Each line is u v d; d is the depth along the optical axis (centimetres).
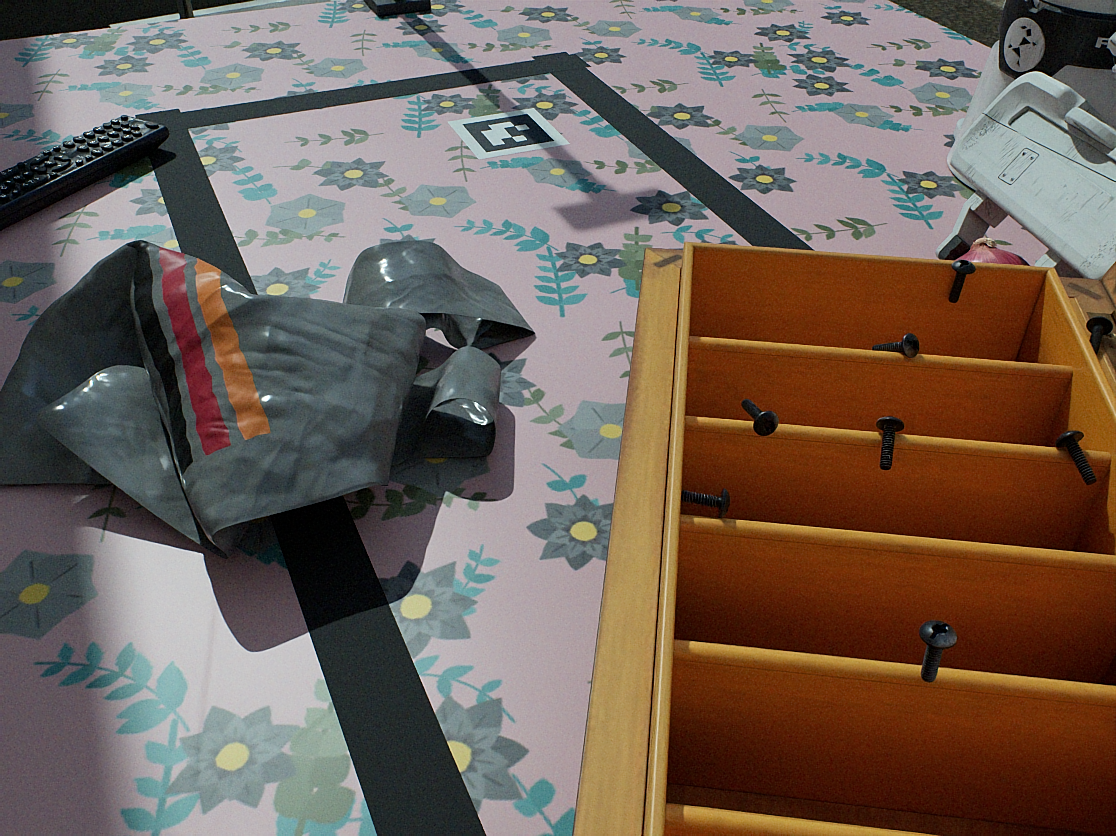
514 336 64.2
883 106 93.5
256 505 46.1
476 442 56.2
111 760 41.1
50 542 50.2
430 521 51.7
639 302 49.5
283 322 50.0
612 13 112.7
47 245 72.4
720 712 34.4
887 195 79.9
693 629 40.7
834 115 91.8
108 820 39.1
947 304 50.7
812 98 94.8
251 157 83.7
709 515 44.7
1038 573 36.6
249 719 42.6
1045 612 37.7
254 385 48.6
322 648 45.4
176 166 82.3
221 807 39.5
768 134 88.5
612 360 62.5
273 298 50.5
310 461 47.5
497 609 47.3
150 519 51.5
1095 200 55.8
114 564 49.2
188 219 75.5
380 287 60.0
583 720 42.8
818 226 75.9
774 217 76.9
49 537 50.5
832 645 40.3
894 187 80.9
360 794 40.0
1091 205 55.8
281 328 49.8
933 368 45.5
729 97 94.7
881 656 40.3
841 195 79.8
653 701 30.4
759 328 52.9
